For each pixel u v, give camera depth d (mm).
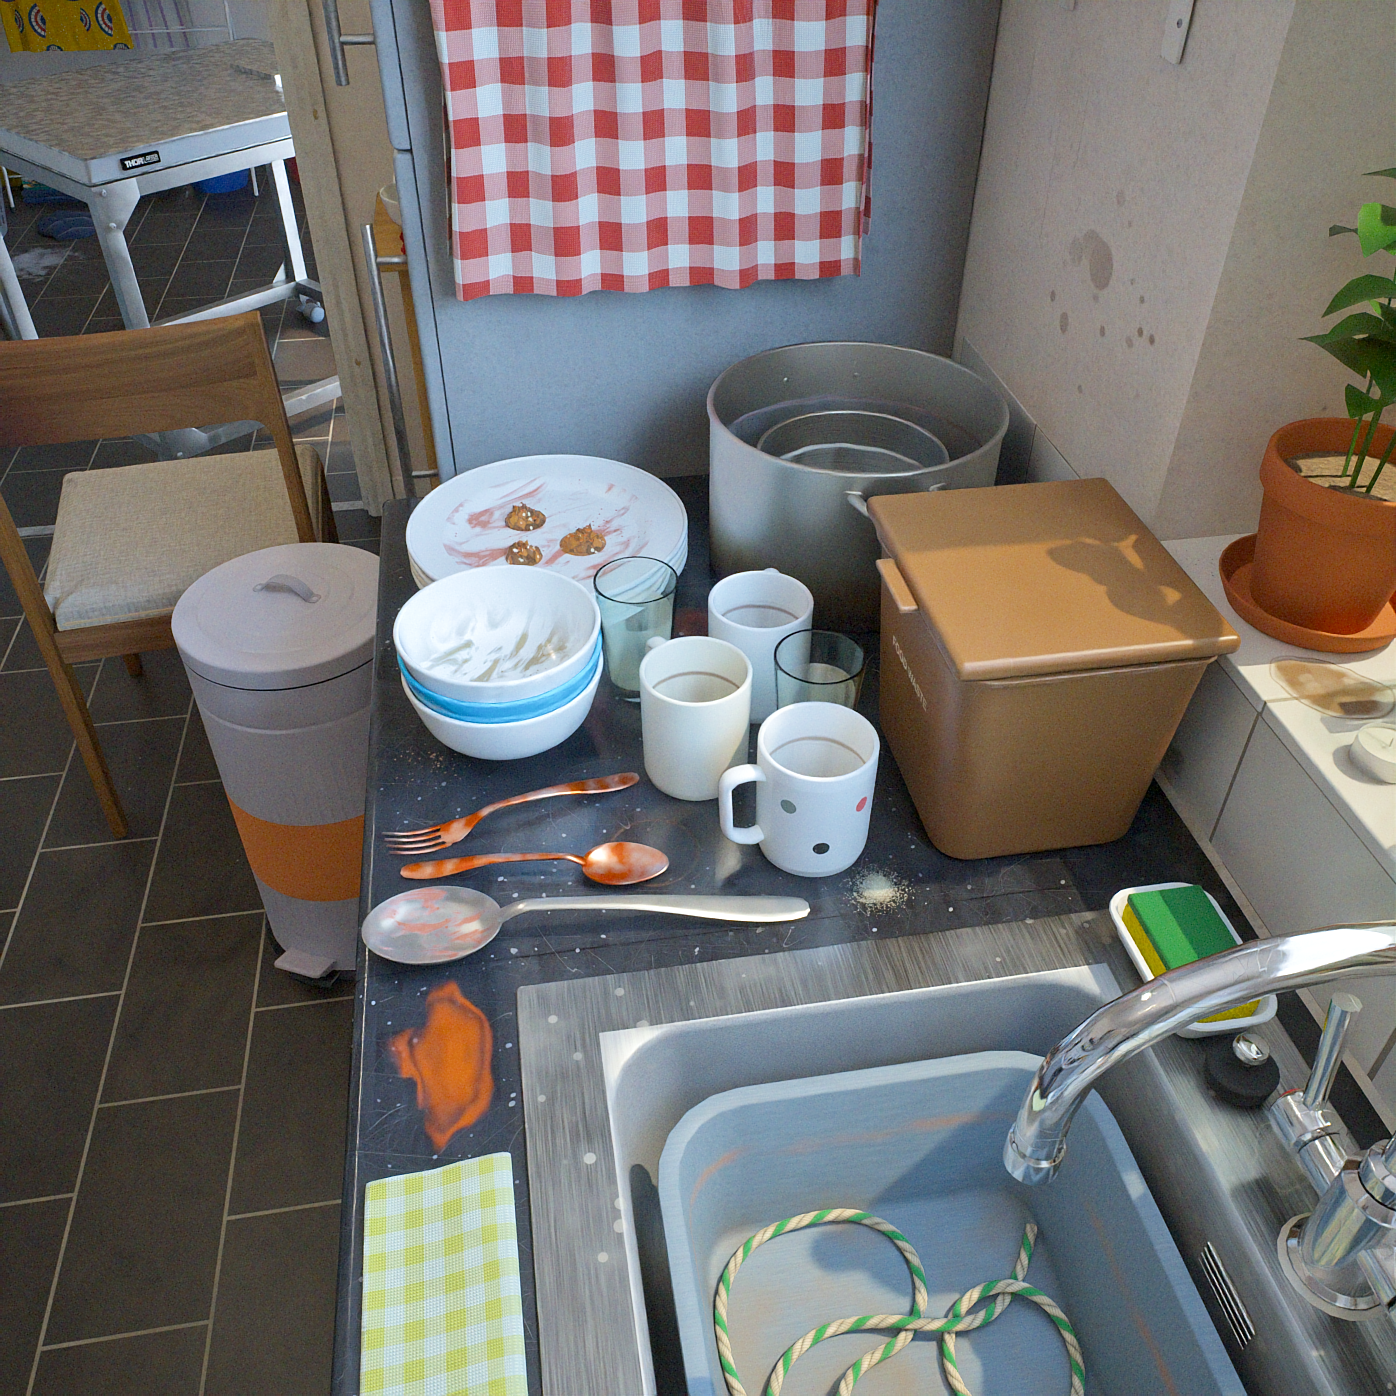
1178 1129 726
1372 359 741
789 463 1005
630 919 843
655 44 1023
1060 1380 764
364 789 1714
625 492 1201
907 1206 850
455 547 1132
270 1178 1669
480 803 930
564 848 894
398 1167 701
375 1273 652
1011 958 815
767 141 1085
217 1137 1716
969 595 800
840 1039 805
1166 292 878
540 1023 774
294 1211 1633
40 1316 1527
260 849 1782
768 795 843
